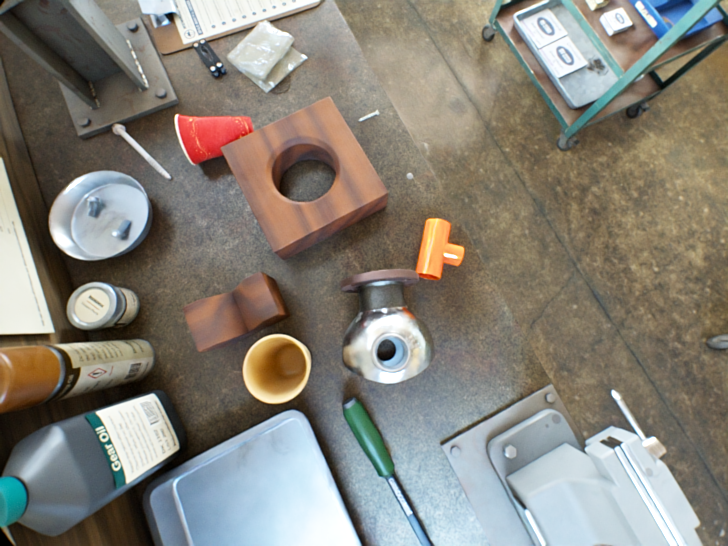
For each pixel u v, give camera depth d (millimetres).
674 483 347
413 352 378
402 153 563
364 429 442
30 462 285
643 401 1328
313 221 472
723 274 1444
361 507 452
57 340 440
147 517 409
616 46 1137
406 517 436
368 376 378
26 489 268
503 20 1517
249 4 617
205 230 528
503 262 1435
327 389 482
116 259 515
